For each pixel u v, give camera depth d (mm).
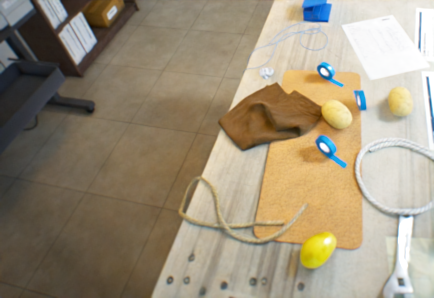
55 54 2589
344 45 1396
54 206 1982
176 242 921
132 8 3228
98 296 1648
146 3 3352
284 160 1056
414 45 1360
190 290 841
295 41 1437
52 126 2390
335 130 1115
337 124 1084
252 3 3207
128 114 2409
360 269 842
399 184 980
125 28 3101
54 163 2182
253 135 1109
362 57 1339
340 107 1104
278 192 988
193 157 2130
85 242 1828
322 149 1055
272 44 1430
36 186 2080
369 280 824
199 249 904
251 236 916
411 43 1370
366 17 1507
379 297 799
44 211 1966
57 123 2405
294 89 1249
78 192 2031
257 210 957
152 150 2189
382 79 1255
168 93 2515
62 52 2555
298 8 1592
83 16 2945
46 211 1965
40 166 2175
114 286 1672
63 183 2079
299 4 1613
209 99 2443
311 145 1084
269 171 1035
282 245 894
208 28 3003
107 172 2107
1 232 1903
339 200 957
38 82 2085
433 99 1173
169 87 2555
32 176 2130
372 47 1373
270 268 859
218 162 1076
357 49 1371
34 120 2441
